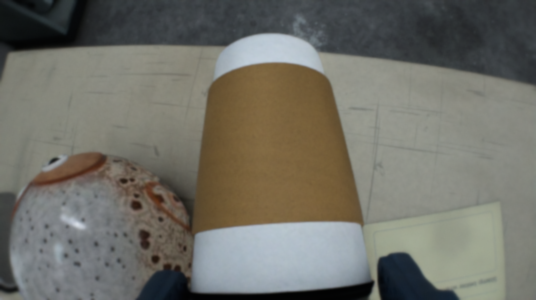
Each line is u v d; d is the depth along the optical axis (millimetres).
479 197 245
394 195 262
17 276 191
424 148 260
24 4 1366
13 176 368
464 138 252
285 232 110
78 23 1524
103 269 187
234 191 117
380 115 270
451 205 250
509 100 244
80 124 343
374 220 264
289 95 128
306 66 136
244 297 104
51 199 195
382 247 259
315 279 106
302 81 132
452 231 246
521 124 240
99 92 341
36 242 183
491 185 243
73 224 188
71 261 182
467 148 251
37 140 360
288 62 136
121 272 191
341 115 278
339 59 283
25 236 187
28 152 363
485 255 237
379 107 271
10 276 262
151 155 317
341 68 282
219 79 140
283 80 130
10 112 381
